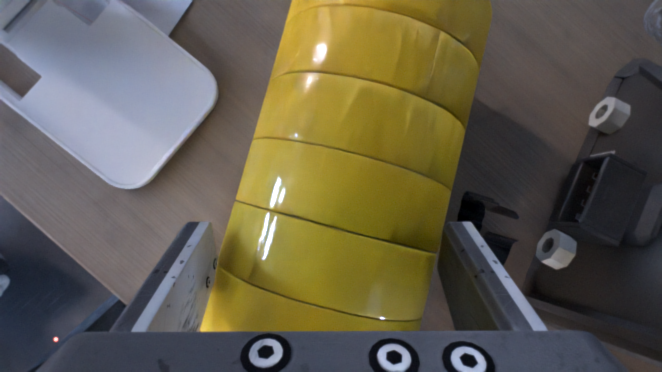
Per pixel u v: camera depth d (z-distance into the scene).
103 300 0.867
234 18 0.200
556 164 0.208
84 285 0.867
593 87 0.214
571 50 0.214
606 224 0.146
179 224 0.190
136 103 0.188
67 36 0.186
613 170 0.148
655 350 0.123
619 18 0.218
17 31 0.184
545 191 0.207
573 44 0.215
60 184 0.187
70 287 0.864
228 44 0.199
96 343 0.070
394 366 0.066
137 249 0.188
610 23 0.217
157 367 0.066
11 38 0.184
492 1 0.213
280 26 0.202
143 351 0.068
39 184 0.186
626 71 0.204
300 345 0.070
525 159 0.207
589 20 0.216
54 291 0.861
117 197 0.189
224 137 0.195
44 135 0.188
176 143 0.188
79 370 0.065
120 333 0.072
